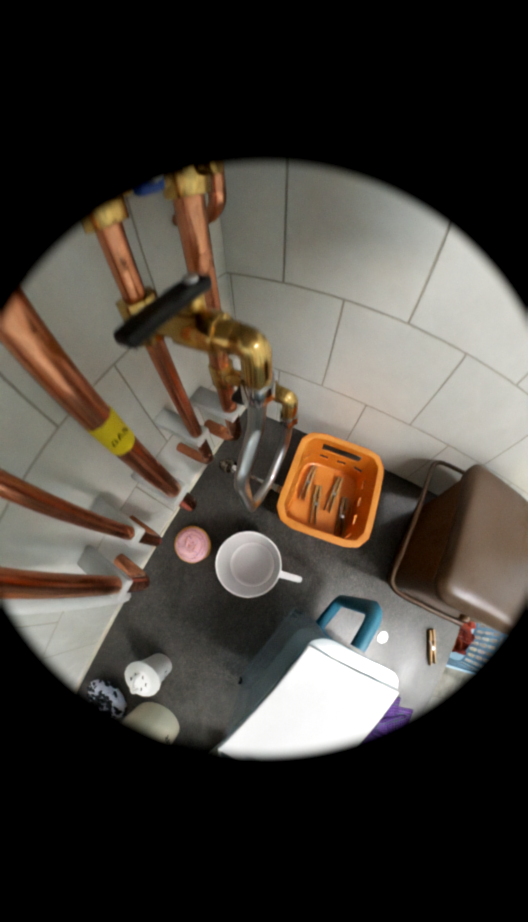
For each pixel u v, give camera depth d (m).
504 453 0.261
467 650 0.904
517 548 0.209
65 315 0.125
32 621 0.171
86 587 0.164
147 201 0.121
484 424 0.251
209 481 0.460
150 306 0.085
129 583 0.226
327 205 0.148
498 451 0.266
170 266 0.186
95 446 0.210
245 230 0.201
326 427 0.450
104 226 0.069
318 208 0.154
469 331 0.179
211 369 0.242
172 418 0.274
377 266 0.180
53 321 0.119
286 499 0.364
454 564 0.213
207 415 0.400
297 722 0.133
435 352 0.222
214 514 0.432
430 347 0.221
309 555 0.399
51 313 0.115
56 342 0.084
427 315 0.194
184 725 0.261
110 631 0.332
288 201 0.158
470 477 0.261
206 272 0.148
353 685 0.146
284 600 0.367
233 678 0.308
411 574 0.292
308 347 0.314
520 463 0.252
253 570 0.383
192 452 0.344
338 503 0.435
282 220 0.178
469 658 0.850
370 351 0.270
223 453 0.485
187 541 0.358
